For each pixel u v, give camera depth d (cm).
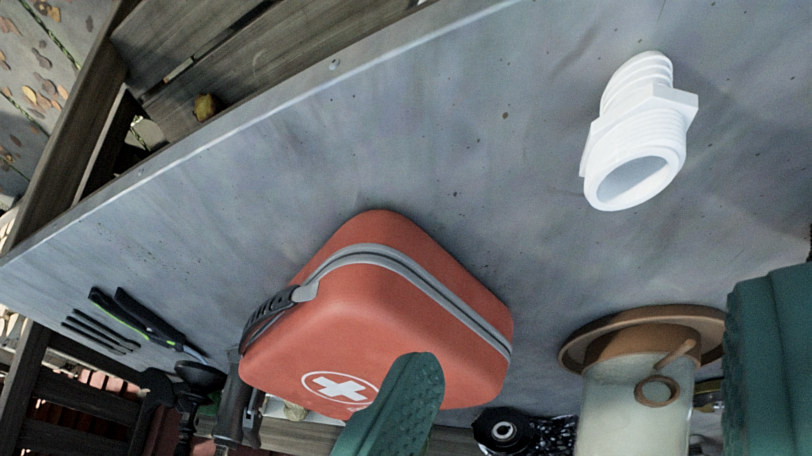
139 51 53.8
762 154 10.8
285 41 48.3
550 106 11.8
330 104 13.9
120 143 83.3
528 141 13.2
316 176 17.8
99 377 139.2
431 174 16.0
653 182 9.8
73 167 53.1
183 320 42.7
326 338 21.6
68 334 62.2
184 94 60.0
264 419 82.5
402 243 17.7
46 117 94.1
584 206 15.2
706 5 8.0
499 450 42.6
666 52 9.2
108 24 52.3
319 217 20.7
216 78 56.0
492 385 22.5
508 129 13.0
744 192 12.2
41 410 167.0
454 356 20.3
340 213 19.9
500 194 15.9
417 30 11.1
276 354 27.1
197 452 96.7
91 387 92.4
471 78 11.7
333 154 16.3
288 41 48.2
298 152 16.6
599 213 15.3
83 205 26.5
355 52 12.6
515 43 10.3
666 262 16.6
